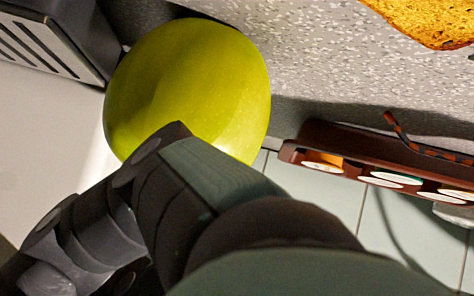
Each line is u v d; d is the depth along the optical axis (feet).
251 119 0.758
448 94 0.893
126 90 0.745
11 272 0.407
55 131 1.038
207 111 0.716
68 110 1.045
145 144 0.380
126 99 0.740
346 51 0.811
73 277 0.416
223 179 0.226
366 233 2.142
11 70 1.048
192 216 0.209
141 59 0.757
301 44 0.831
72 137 1.039
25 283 0.402
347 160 1.705
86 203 0.386
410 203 2.161
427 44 0.639
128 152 0.789
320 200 2.159
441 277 2.121
